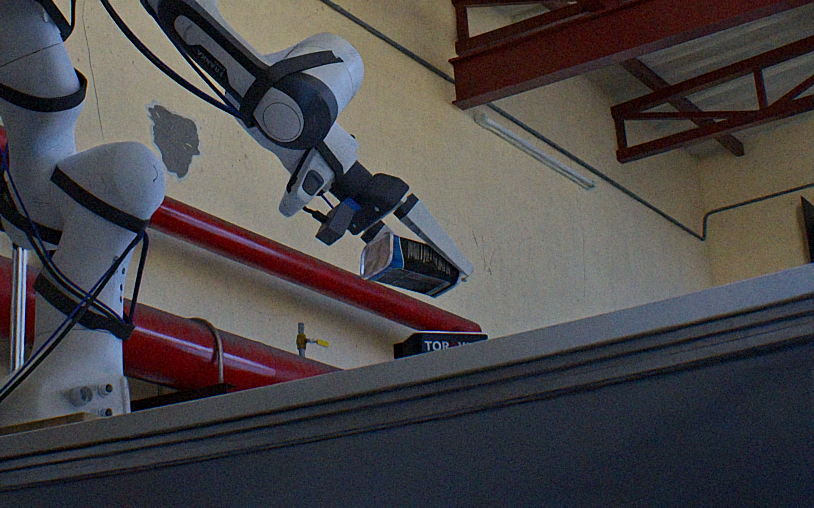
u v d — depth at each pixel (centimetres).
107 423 163.5
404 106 685.5
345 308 597.8
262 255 521.0
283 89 185.5
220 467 178.0
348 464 179.1
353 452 172.8
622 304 824.4
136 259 503.1
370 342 605.3
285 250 531.8
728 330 129.5
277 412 153.0
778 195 950.0
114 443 163.2
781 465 198.7
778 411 166.8
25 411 176.6
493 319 696.3
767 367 147.6
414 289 200.3
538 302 739.7
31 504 198.4
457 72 730.2
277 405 151.9
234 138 570.1
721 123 847.4
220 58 188.6
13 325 279.7
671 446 180.5
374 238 203.9
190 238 496.3
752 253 947.4
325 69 189.9
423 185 678.7
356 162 200.5
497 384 141.0
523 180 765.3
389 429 147.5
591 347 136.2
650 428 170.0
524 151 774.2
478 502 208.4
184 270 522.2
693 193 970.4
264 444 152.3
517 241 739.9
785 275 127.2
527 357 138.4
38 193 198.9
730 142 957.7
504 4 742.0
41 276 193.2
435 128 703.8
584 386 135.6
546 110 813.8
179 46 191.8
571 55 697.5
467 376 142.2
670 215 924.3
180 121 545.6
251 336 542.2
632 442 176.6
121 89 523.4
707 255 960.0
